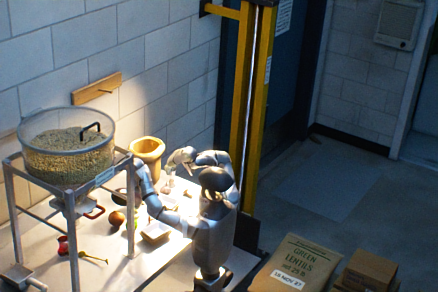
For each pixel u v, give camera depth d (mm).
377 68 5016
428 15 4609
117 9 2790
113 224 2770
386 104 5098
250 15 3256
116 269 2556
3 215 2608
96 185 2239
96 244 2688
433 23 4718
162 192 3024
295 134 5452
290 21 4701
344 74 5207
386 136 5216
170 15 3151
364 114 5251
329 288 3512
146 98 3214
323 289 3472
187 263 3738
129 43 2944
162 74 3266
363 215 4522
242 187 3773
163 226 2764
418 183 4948
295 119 5388
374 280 3230
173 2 3136
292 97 5243
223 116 4280
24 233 2726
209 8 3364
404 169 5126
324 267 3426
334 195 4713
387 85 5026
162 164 3569
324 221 4430
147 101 3231
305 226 4365
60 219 2828
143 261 2609
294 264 3421
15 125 2497
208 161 2672
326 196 4695
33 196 2727
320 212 4509
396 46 4723
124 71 2983
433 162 5255
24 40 2390
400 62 4885
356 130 5357
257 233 3749
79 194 2173
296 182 4843
